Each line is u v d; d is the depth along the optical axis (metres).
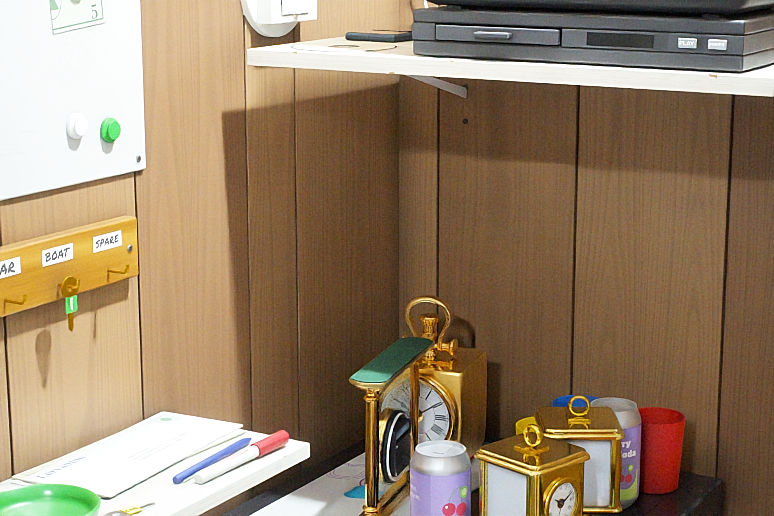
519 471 1.642
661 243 2.003
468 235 2.144
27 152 1.547
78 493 1.478
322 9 1.974
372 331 2.167
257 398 1.945
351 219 2.088
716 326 1.986
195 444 1.670
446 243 2.164
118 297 1.697
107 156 1.650
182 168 1.768
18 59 1.523
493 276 2.136
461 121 2.117
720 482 1.974
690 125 1.955
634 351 2.050
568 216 2.063
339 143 2.042
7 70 1.512
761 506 2.001
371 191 2.124
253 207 1.893
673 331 2.017
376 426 1.795
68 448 1.655
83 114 1.611
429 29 1.668
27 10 1.526
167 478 1.584
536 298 2.109
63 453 1.649
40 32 1.545
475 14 1.637
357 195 2.094
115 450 1.651
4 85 1.511
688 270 1.992
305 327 2.021
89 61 1.610
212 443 1.677
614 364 2.068
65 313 1.628
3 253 1.520
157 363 1.768
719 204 1.955
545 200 2.075
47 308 1.604
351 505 1.887
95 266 1.637
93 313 1.665
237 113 1.845
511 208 2.103
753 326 1.962
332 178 2.037
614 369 2.070
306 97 1.965
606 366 2.075
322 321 2.054
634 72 1.546
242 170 1.866
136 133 1.686
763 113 1.905
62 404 1.639
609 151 2.016
